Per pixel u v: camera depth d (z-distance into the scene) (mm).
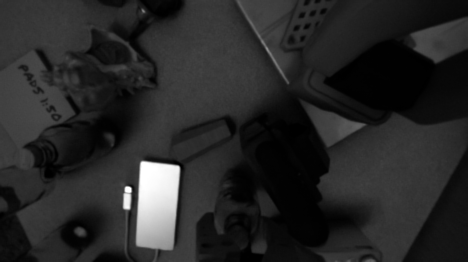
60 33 249
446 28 218
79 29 248
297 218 60
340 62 101
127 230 278
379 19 76
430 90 101
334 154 257
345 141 254
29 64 249
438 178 257
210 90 252
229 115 255
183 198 272
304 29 208
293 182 78
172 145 235
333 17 90
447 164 254
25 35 251
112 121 262
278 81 248
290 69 229
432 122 110
